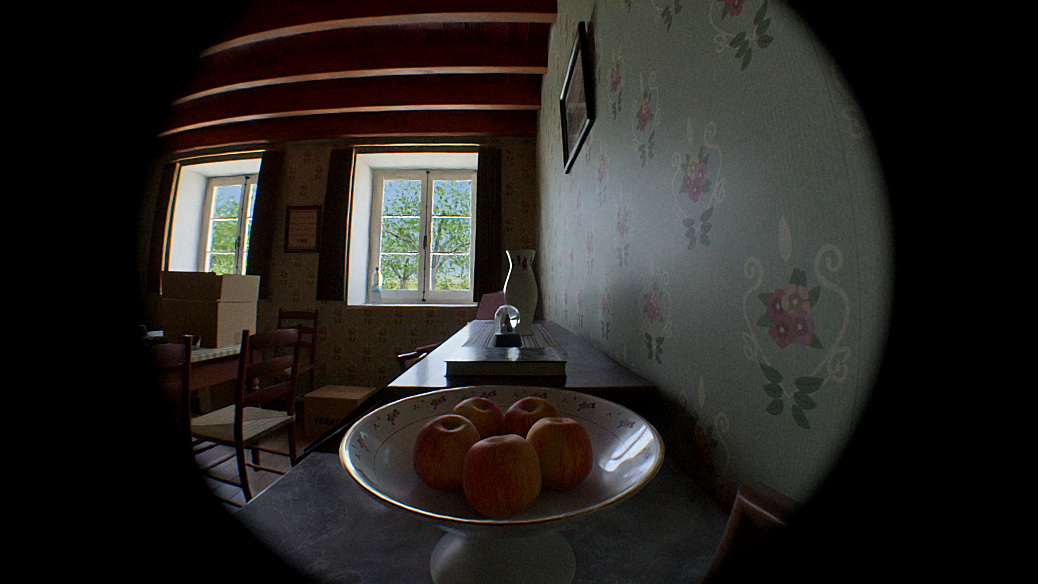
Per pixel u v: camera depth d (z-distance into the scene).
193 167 2.898
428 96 2.353
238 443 1.121
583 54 0.877
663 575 0.200
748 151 0.290
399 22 1.550
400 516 0.276
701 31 0.350
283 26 1.488
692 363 0.390
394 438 0.248
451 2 1.510
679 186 0.427
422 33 1.843
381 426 0.248
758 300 0.280
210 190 3.206
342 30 1.765
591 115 0.859
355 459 0.186
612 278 0.714
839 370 0.191
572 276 1.166
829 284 0.205
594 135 0.868
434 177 3.259
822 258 0.211
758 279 0.281
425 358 0.631
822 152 0.207
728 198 0.324
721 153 0.333
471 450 0.191
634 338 0.583
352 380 2.692
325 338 2.719
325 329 2.726
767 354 0.265
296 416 2.547
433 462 0.198
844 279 0.192
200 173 3.080
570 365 0.578
